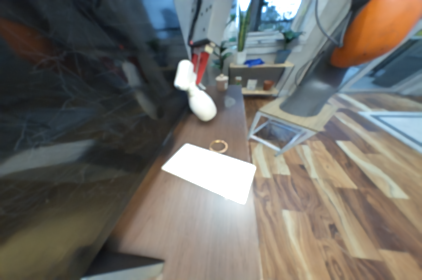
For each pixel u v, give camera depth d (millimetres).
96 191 151
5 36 84
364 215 606
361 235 548
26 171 97
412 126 1102
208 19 172
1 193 87
